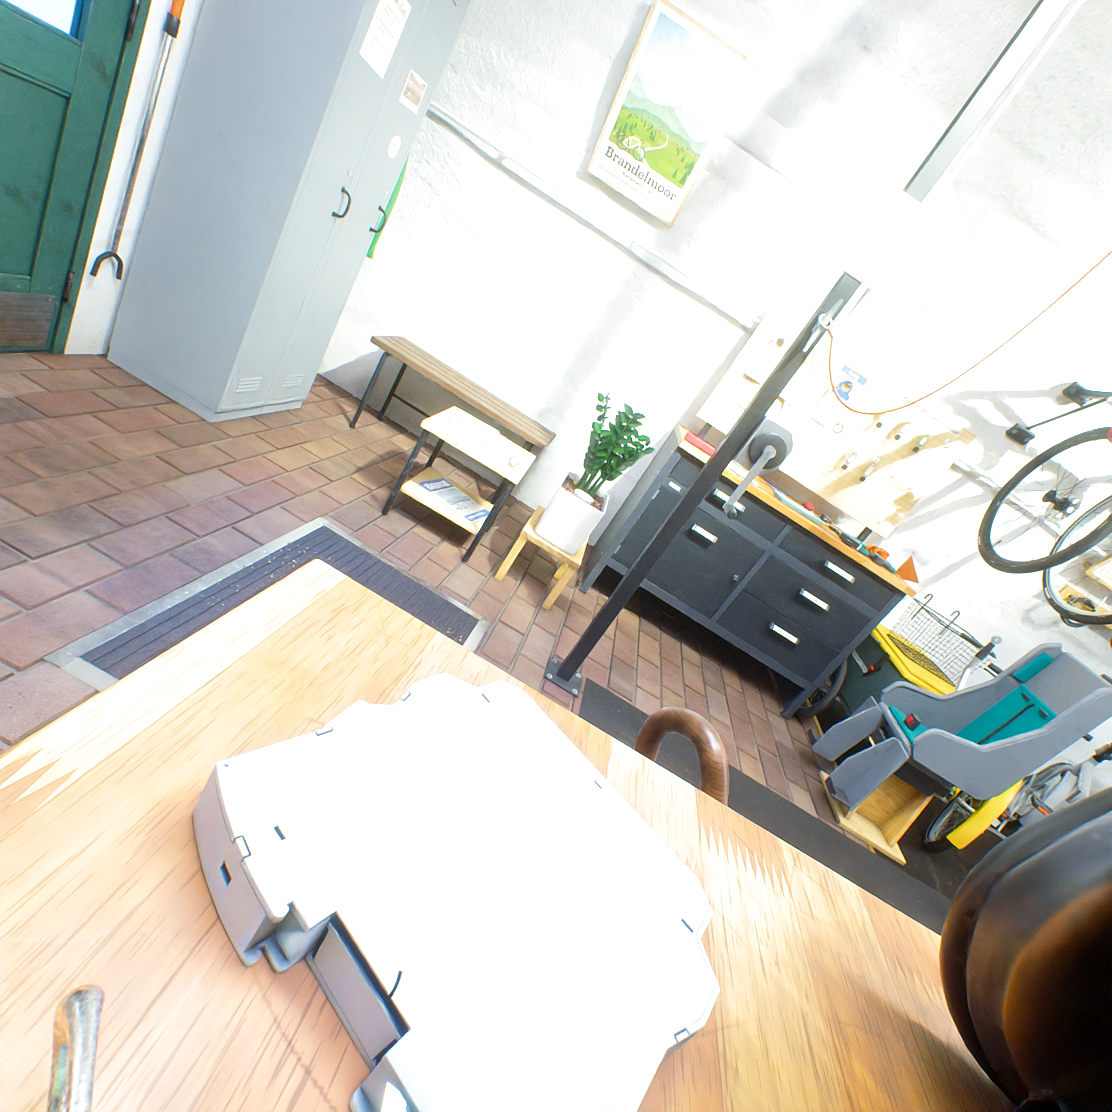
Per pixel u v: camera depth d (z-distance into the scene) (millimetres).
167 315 2099
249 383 2271
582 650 2018
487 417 3246
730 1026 163
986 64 1913
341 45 1759
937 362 2619
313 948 122
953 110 2036
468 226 2893
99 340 2156
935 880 2343
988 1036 183
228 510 1837
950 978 197
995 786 2108
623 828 178
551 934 137
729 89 2214
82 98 1657
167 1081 98
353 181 2143
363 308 3149
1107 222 2066
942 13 1863
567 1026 122
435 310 3096
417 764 156
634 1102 117
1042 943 169
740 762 2276
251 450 2210
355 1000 114
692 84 2246
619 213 2695
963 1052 205
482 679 231
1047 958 167
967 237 2289
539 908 141
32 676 1105
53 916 107
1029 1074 173
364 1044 113
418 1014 109
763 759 2395
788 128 2277
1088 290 2239
